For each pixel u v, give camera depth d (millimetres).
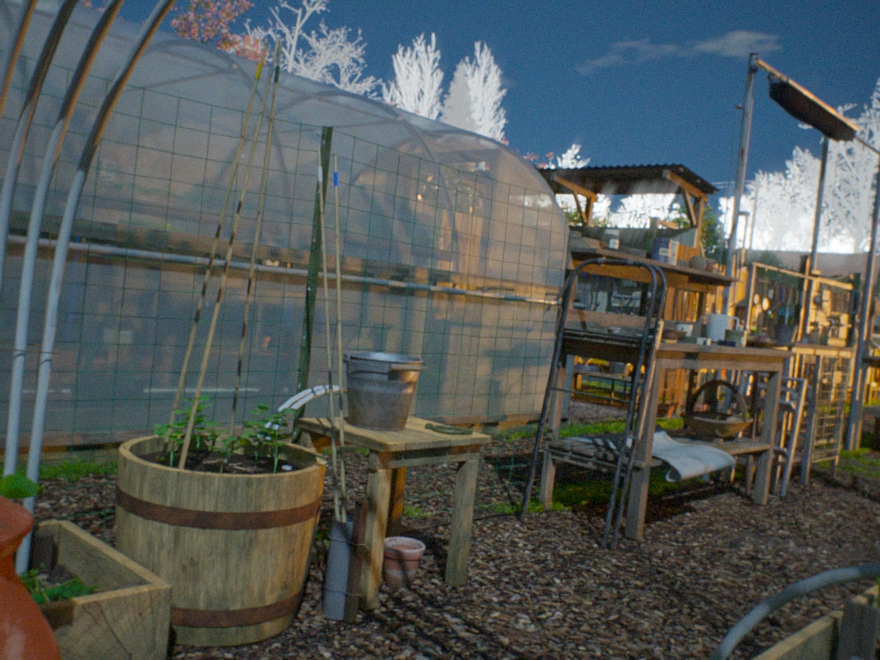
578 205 8246
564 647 2131
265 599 1937
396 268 4580
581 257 3450
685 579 2765
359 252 8466
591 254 3421
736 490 4428
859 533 3682
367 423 2365
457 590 2442
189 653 1873
